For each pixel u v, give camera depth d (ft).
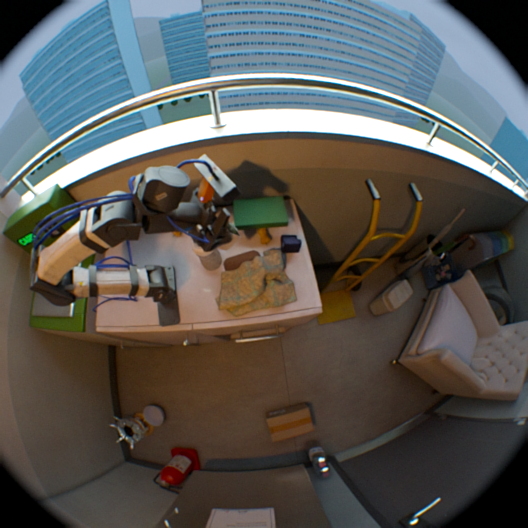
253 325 2.005
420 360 2.838
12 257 1.511
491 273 4.739
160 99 1.238
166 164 1.763
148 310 1.919
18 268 1.647
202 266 2.123
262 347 4.315
